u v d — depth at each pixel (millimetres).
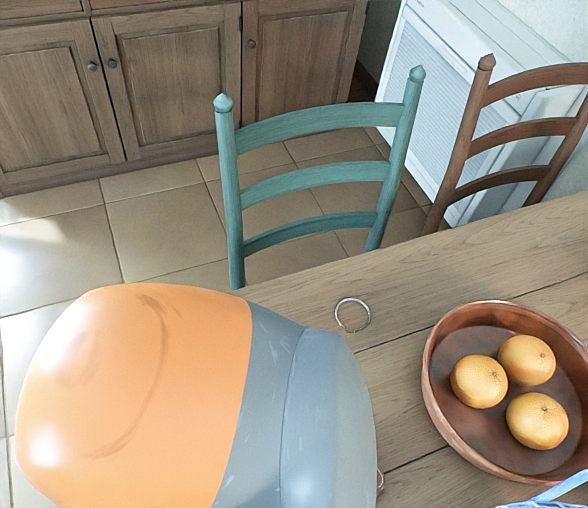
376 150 2163
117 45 1516
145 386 194
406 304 802
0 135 1604
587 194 994
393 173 1002
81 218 1807
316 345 229
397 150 964
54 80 1524
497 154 1439
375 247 1176
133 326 207
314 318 773
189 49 1610
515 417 645
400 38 1727
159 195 1905
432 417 675
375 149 2166
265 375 211
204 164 2026
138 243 1760
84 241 1747
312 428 201
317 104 2020
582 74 1050
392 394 708
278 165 2059
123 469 185
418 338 766
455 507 625
